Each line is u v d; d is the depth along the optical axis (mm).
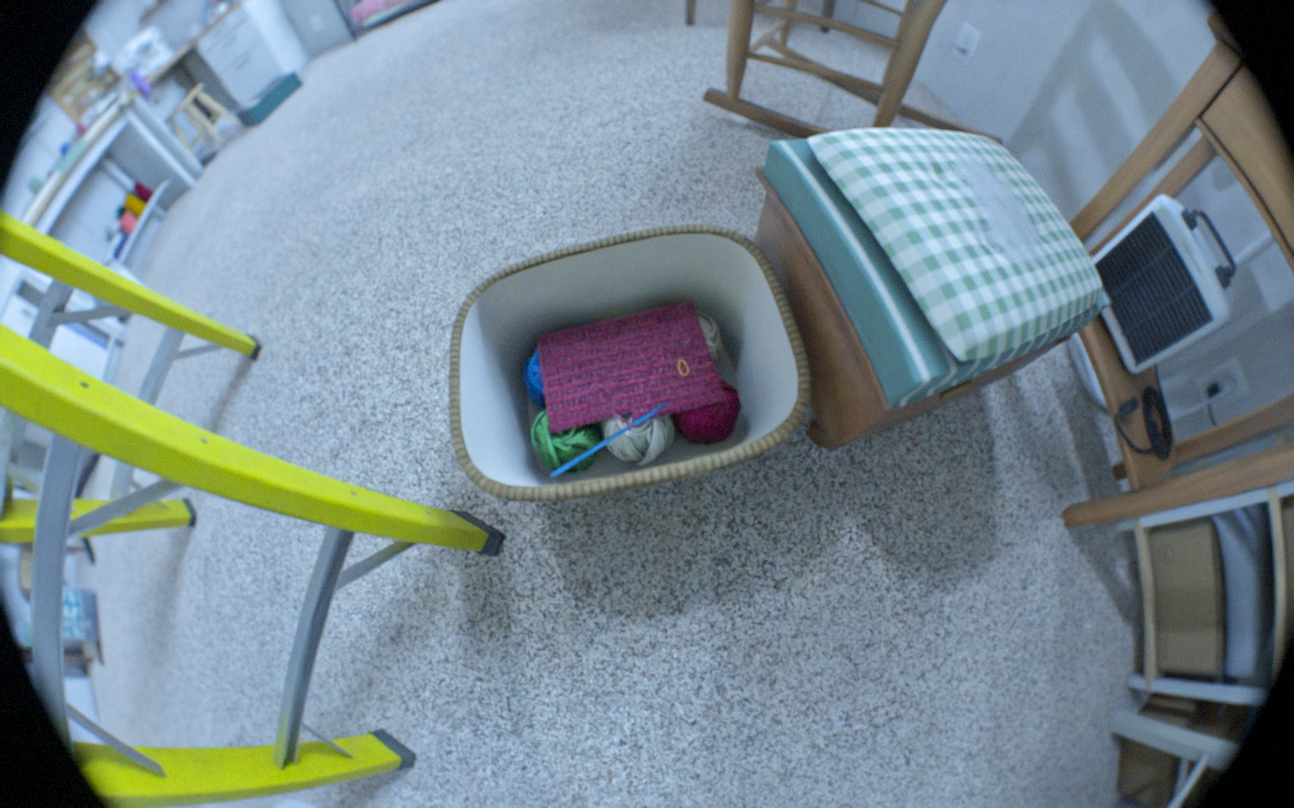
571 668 420
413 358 561
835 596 434
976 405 502
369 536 476
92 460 484
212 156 1118
